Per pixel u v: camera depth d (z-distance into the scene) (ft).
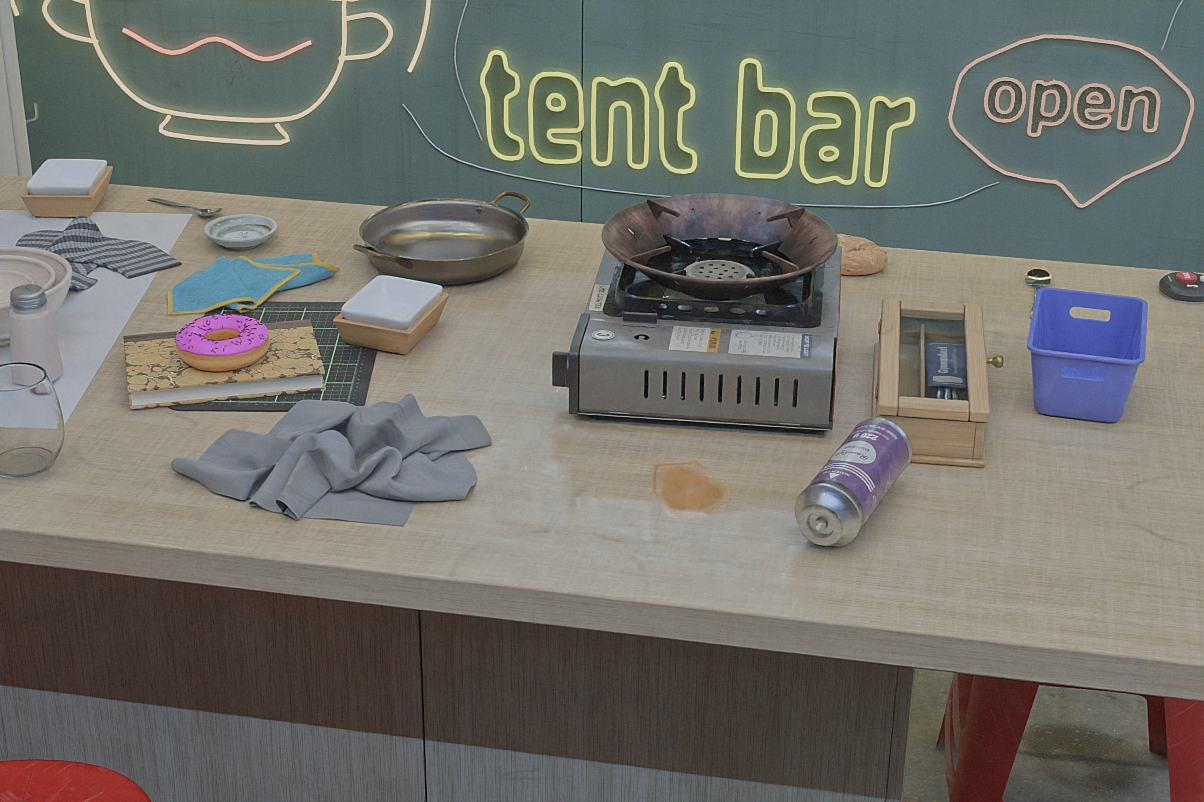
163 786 8.073
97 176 8.913
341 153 11.395
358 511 6.501
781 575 6.176
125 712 7.940
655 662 7.339
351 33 11.062
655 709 7.431
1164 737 9.382
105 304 8.001
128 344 7.458
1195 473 6.808
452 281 8.153
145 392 7.148
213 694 7.812
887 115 10.672
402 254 8.506
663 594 6.068
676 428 7.071
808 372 6.879
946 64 10.488
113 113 11.565
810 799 7.474
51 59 11.491
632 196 11.162
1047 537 6.405
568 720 7.532
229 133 11.477
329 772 7.871
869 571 6.203
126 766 8.064
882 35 10.487
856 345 7.725
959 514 6.534
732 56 10.695
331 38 11.098
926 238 10.933
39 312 7.228
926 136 10.681
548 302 8.070
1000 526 6.466
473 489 6.652
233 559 6.270
